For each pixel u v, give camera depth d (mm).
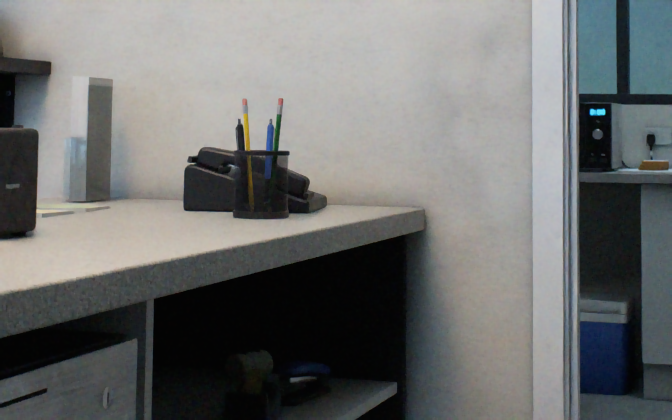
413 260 2449
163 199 2605
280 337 2481
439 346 2422
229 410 1986
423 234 2447
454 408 2404
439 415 2411
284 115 2545
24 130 1714
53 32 2706
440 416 2411
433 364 2422
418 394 2426
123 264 1381
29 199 1720
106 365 1368
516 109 2415
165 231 1815
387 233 2215
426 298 2436
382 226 2189
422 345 2431
